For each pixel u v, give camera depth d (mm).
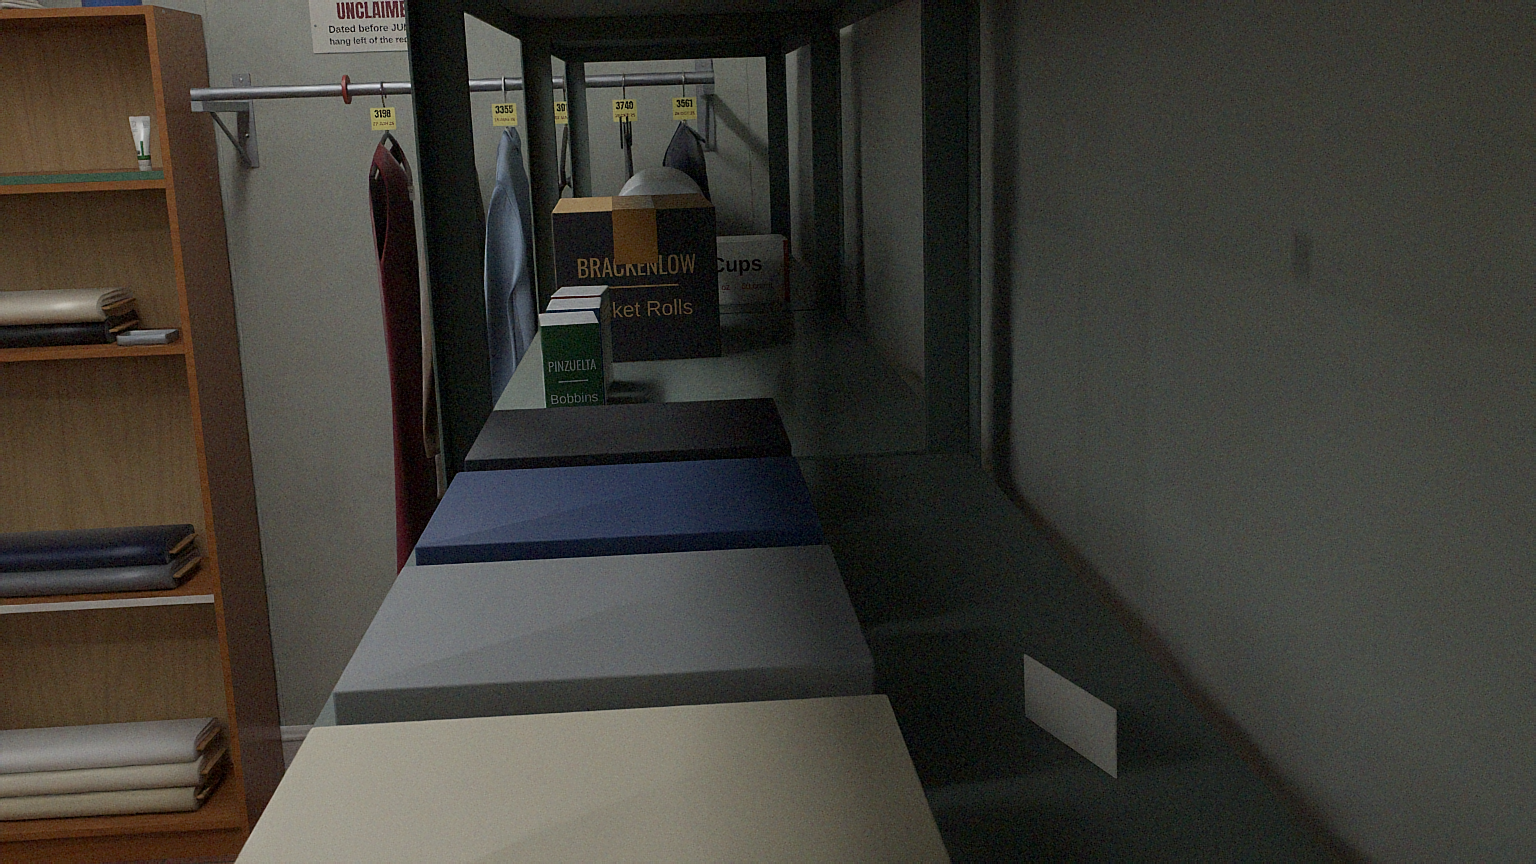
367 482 3575
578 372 1265
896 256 1692
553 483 861
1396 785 546
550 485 857
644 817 450
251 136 3383
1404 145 518
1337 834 598
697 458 938
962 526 970
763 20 1930
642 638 603
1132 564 855
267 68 3359
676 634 606
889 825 440
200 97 3033
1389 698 548
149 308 3423
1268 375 646
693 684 567
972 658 740
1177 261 755
